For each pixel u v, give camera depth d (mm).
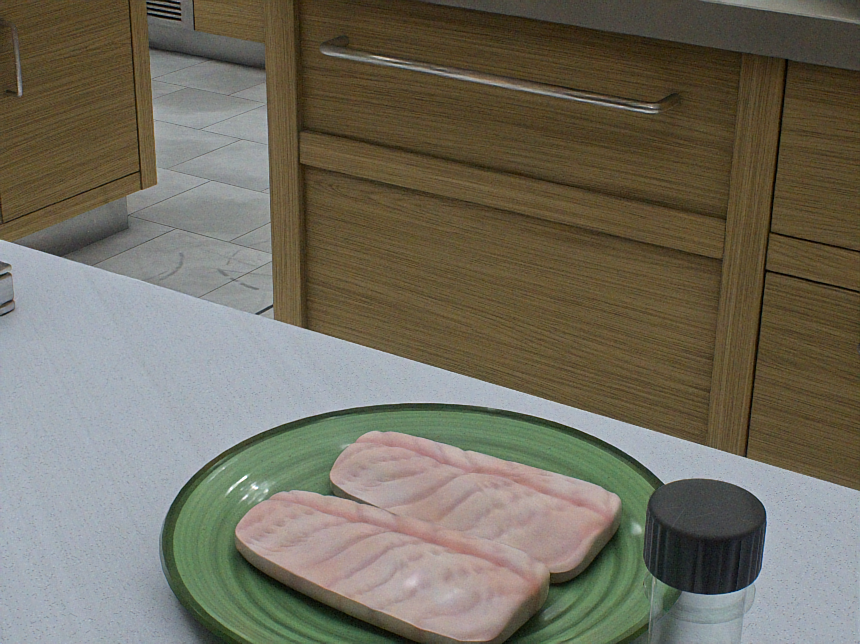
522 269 1965
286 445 685
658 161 1808
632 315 1899
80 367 791
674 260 1841
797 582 622
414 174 1994
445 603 562
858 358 1741
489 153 1932
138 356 804
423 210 2018
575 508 618
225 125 4261
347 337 2166
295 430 693
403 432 702
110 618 594
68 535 647
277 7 2018
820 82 1656
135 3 3317
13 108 3097
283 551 599
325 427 698
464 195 1962
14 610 598
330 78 2028
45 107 3170
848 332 1737
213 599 578
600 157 1848
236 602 582
